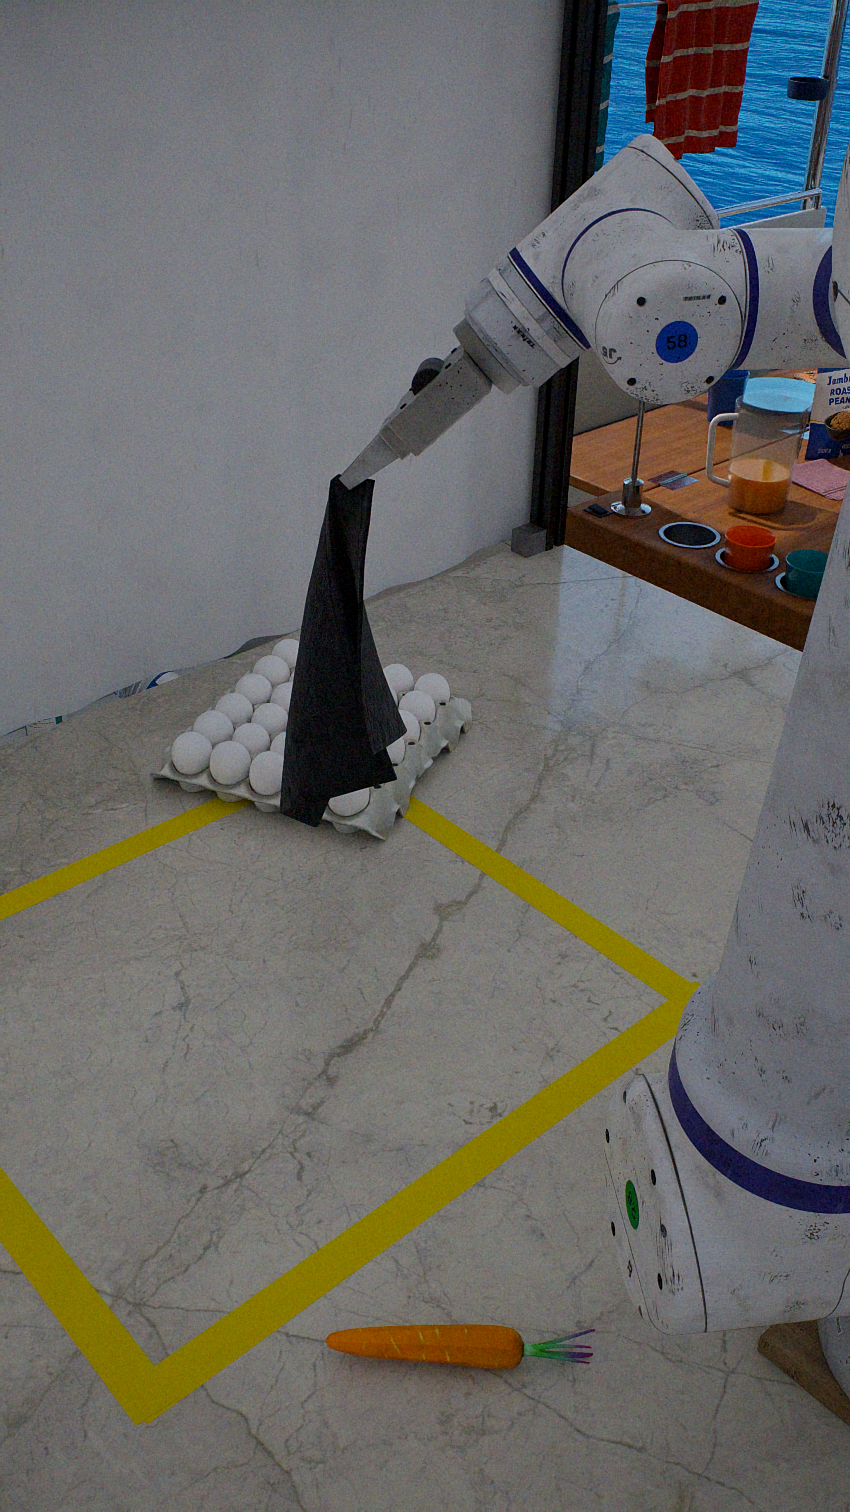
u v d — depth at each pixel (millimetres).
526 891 1505
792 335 1038
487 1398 1024
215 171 1601
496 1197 1173
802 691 651
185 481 1745
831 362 1047
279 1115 1242
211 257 1640
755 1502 964
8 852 1541
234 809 1616
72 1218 1146
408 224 1815
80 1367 1037
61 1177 1180
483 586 2091
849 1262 833
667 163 1088
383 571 2059
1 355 1519
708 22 3203
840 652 611
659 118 3232
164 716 1776
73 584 1705
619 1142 928
